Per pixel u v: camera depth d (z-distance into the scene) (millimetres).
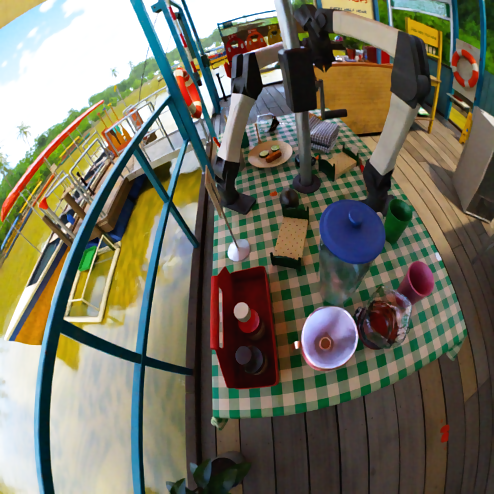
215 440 851
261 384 370
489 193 600
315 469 613
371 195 461
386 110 1511
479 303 585
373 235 257
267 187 694
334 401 306
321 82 386
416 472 317
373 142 1753
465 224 891
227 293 432
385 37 171
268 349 409
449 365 561
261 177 735
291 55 323
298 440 743
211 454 802
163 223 1115
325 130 683
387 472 425
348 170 614
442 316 281
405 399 625
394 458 457
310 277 472
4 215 2120
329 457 629
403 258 401
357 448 599
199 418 948
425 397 561
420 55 145
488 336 432
